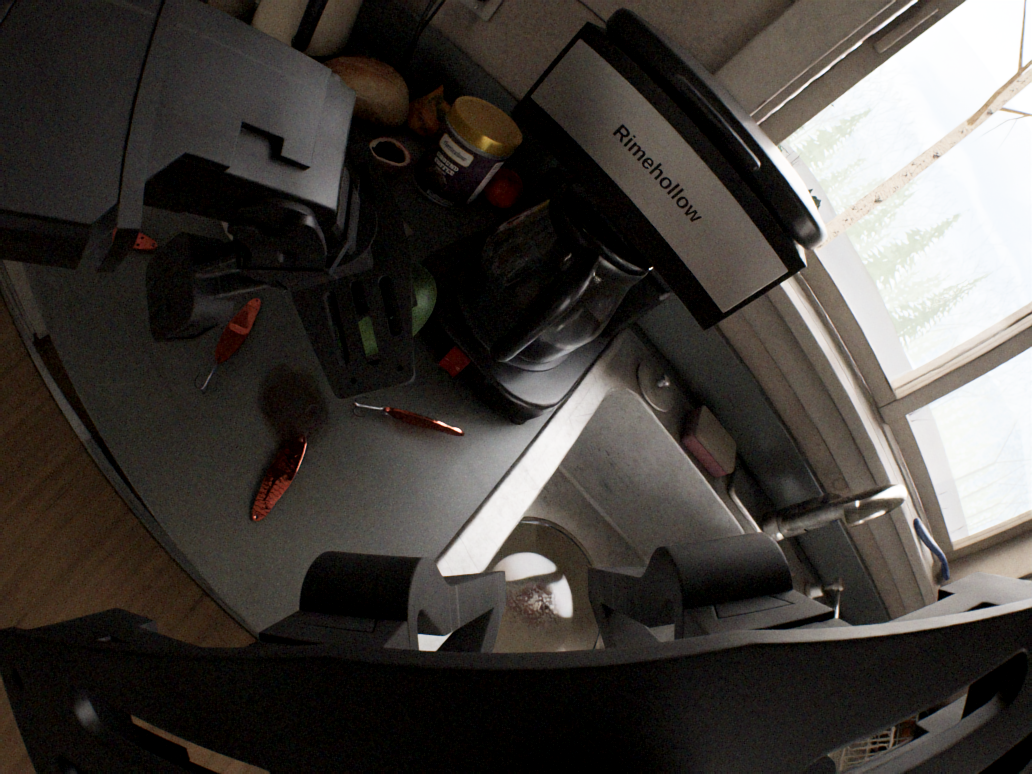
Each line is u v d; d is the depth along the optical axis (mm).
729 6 381
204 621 256
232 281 182
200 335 196
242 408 299
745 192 227
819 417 590
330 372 213
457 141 460
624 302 503
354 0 437
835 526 655
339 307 215
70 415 596
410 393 395
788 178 214
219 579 238
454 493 377
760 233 235
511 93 589
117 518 246
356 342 215
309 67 99
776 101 422
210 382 290
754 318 576
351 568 67
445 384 422
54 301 223
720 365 635
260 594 251
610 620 104
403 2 567
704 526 644
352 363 215
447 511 365
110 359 244
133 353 258
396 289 219
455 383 429
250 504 274
